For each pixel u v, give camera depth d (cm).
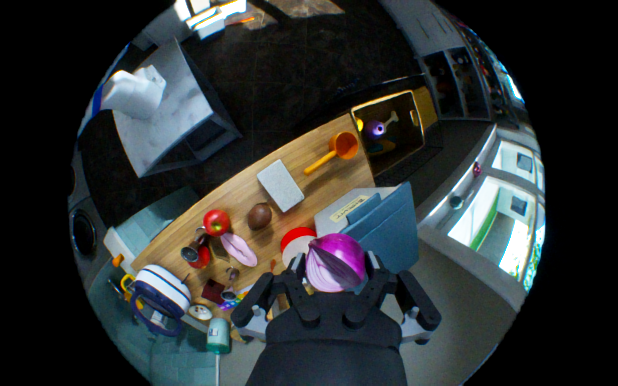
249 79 94.3
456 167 70.9
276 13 73.2
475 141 76.5
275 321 7.9
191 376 30.6
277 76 99.1
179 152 96.7
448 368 12.5
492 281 21.2
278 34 84.1
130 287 24.7
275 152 36.4
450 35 47.2
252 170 36.3
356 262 13.6
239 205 38.1
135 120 28.9
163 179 98.2
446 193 56.9
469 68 77.7
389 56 112.2
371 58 109.9
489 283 21.8
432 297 33.4
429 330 5.5
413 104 54.7
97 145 54.0
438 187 66.8
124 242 34.2
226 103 96.1
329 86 112.1
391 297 41.5
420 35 81.8
